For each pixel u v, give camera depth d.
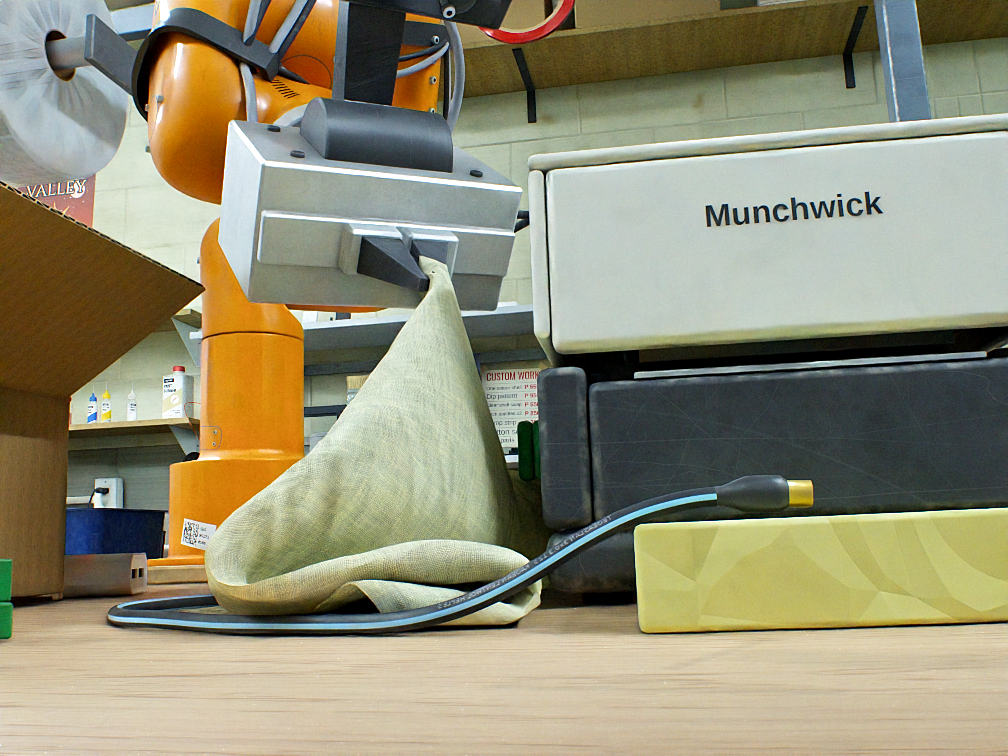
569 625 0.251
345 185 0.387
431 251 0.388
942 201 0.312
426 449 0.299
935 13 2.295
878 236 0.314
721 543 0.220
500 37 0.825
